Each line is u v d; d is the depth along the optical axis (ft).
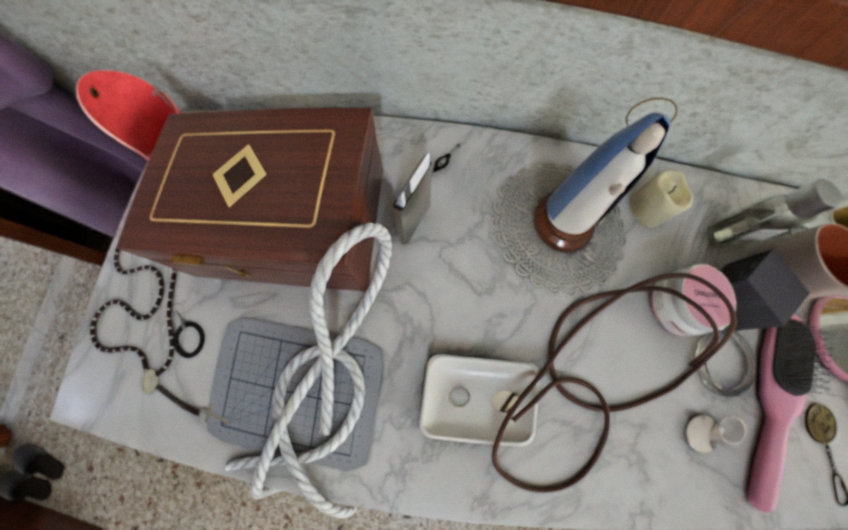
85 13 0.915
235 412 0.946
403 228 0.996
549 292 1.083
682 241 1.150
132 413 0.939
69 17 0.929
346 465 0.906
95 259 2.151
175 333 1.020
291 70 1.160
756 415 0.942
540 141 1.280
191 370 0.992
